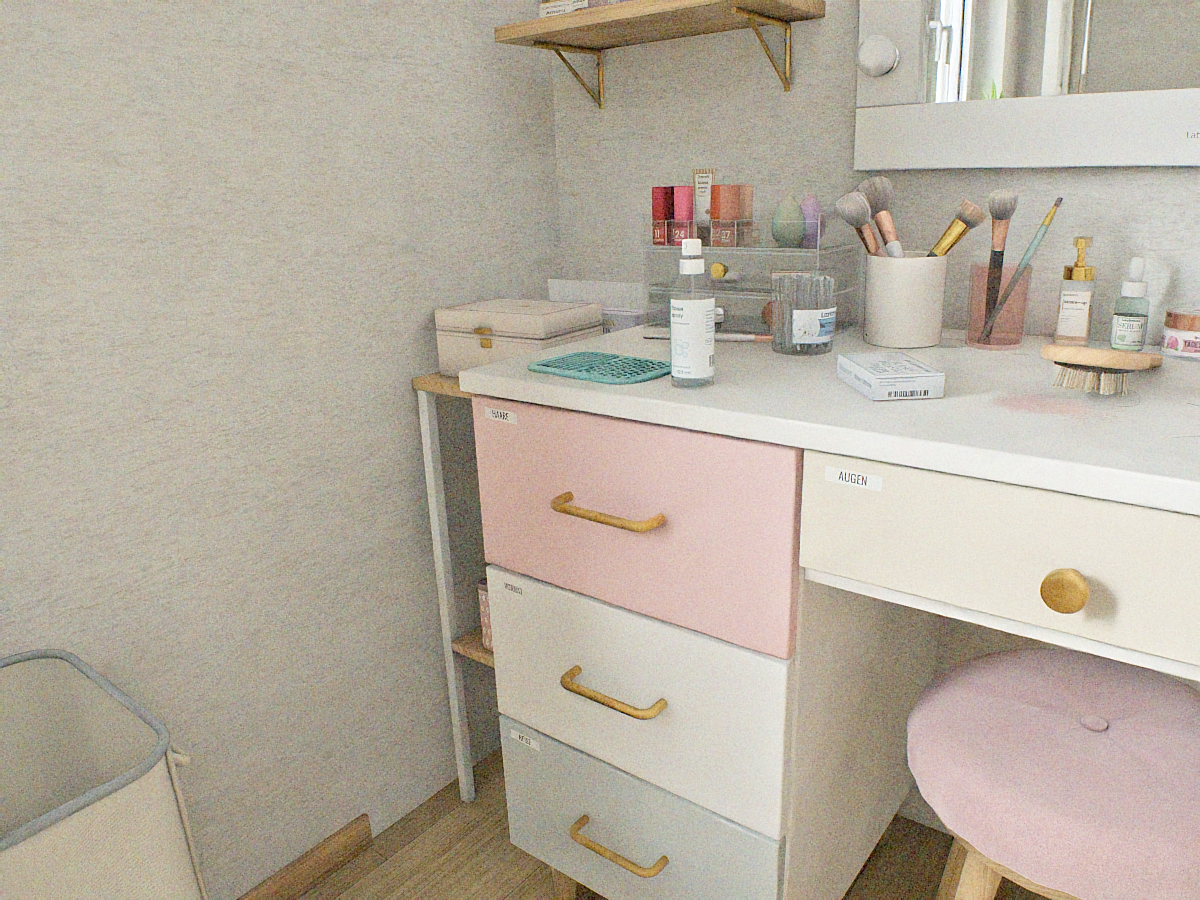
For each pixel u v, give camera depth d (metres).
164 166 0.892
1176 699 0.797
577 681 0.919
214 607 1.022
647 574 0.816
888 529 0.652
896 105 0.993
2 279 0.788
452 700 1.307
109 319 0.874
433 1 1.132
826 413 0.686
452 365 1.147
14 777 0.836
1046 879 0.666
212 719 1.042
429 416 1.166
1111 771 0.703
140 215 0.881
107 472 0.897
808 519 0.693
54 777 0.867
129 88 0.850
